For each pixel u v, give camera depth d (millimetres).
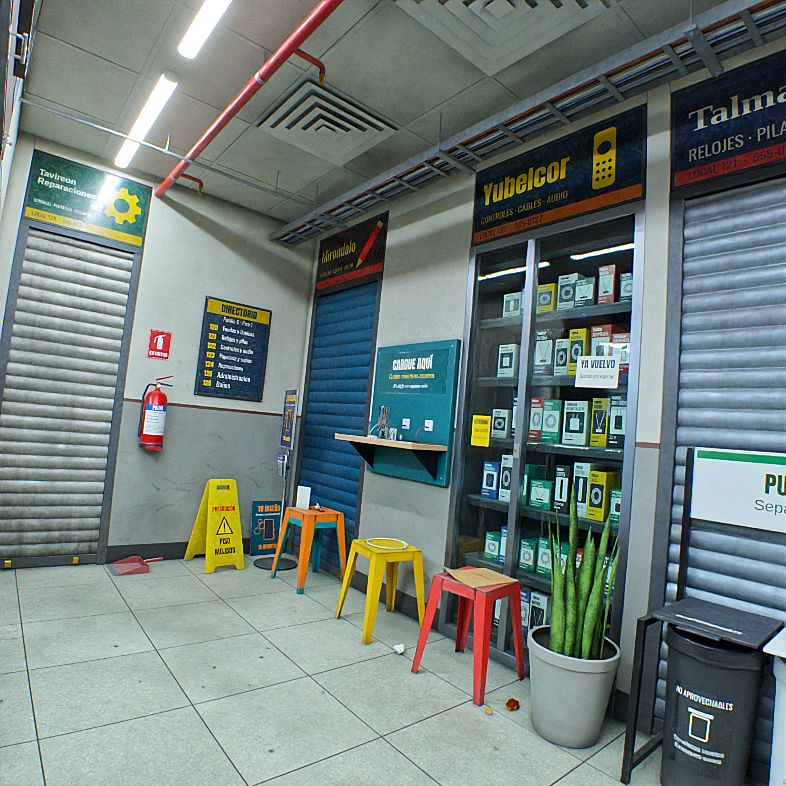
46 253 3031
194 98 2507
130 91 2473
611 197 2196
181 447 3558
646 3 1690
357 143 2796
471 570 2336
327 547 3630
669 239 1974
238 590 3039
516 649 2244
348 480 3537
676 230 1956
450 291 2923
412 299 3181
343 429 3651
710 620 1501
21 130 2892
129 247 3323
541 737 1765
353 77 2268
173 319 3517
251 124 2712
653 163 2055
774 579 1586
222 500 3498
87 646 2100
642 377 2003
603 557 1812
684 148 1961
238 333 3812
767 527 1592
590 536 1934
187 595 2859
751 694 1385
